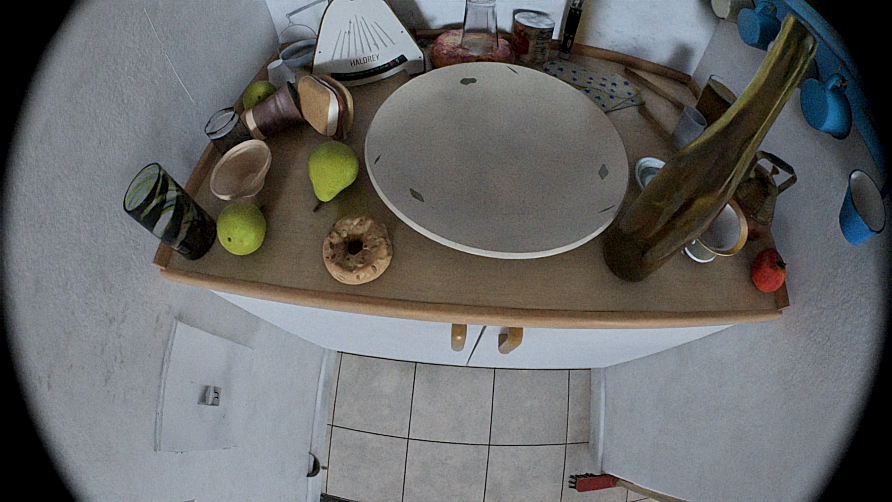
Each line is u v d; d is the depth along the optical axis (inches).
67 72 4.68
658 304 13.50
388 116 17.18
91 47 5.68
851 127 4.78
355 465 38.92
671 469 20.42
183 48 13.08
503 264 14.65
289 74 21.37
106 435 7.87
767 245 14.32
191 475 14.37
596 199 14.80
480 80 19.22
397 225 15.65
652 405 27.23
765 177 12.09
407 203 14.48
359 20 16.24
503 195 15.78
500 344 19.60
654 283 13.99
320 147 14.64
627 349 25.01
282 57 18.45
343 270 13.49
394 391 44.23
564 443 39.91
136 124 11.26
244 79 20.70
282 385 30.94
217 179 15.56
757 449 11.21
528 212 15.19
